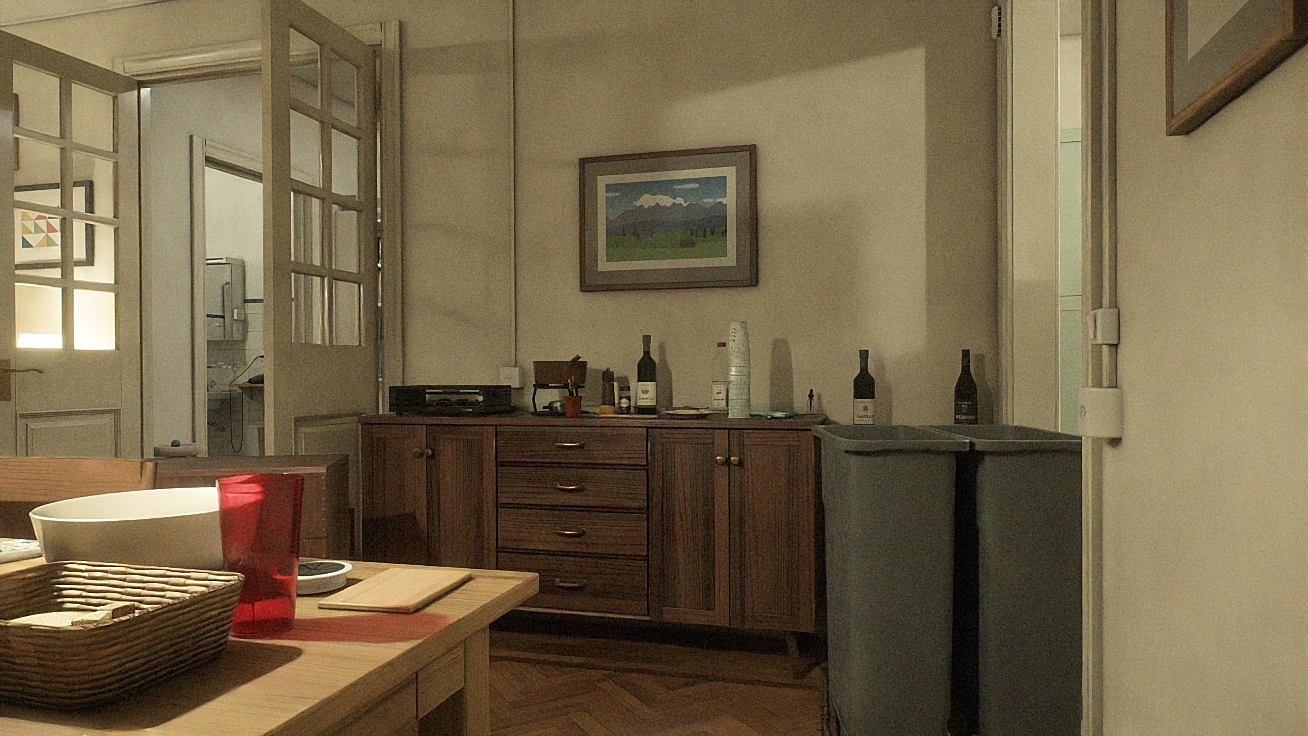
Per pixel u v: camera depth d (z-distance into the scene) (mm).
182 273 4557
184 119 4573
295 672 769
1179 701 1145
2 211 3389
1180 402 1137
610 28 3347
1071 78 4822
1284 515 843
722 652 3016
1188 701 1111
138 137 4041
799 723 2409
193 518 988
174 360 4503
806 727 2381
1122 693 1420
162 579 861
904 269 3051
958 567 1956
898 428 2228
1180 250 1135
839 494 1894
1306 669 800
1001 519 1766
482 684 1088
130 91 3944
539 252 3437
